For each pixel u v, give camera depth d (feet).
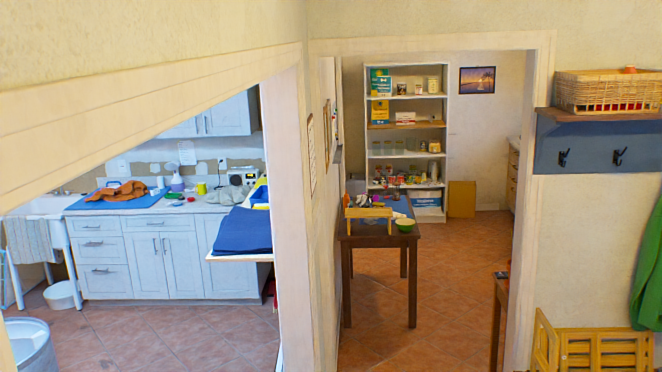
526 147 7.307
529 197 7.399
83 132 1.212
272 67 3.834
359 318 12.820
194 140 14.076
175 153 14.223
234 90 2.730
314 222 6.629
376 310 13.152
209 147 14.114
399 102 18.793
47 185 1.091
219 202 12.825
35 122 1.014
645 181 7.272
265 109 5.740
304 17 6.553
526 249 7.645
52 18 1.172
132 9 1.591
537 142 7.044
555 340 6.687
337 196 13.626
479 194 19.775
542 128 6.832
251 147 14.048
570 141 7.088
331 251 10.703
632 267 7.690
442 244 16.980
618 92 6.137
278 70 4.199
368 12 6.780
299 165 5.920
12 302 14.204
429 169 19.189
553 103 7.009
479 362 10.920
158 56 1.791
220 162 14.021
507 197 19.457
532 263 7.697
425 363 10.973
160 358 11.537
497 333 9.715
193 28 2.175
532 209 7.447
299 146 5.850
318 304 7.540
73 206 12.990
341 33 6.882
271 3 4.120
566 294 7.890
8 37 1.022
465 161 19.404
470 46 6.795
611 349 7.950
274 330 12.458
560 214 7.495
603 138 7.049
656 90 6.098
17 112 0.961
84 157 1.220
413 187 18.487
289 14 5.161
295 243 6.228
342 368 10.933
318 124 7.251
